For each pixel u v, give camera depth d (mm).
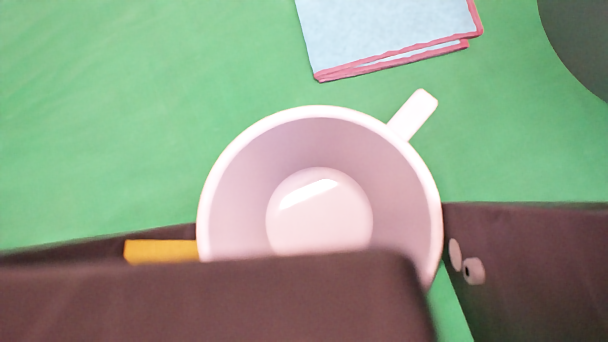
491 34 242
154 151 240
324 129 121
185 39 251
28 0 260
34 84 251
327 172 194
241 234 139
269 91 243
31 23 258
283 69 244
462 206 85
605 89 222
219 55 248
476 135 232
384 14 237
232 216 129
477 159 230
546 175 227
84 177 239
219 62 247
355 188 192
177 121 242
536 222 54
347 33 236
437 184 229
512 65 238
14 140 245
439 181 229
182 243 95
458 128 233
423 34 233
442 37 233
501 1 245
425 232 106
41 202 238
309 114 107
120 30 254
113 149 241
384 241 154
